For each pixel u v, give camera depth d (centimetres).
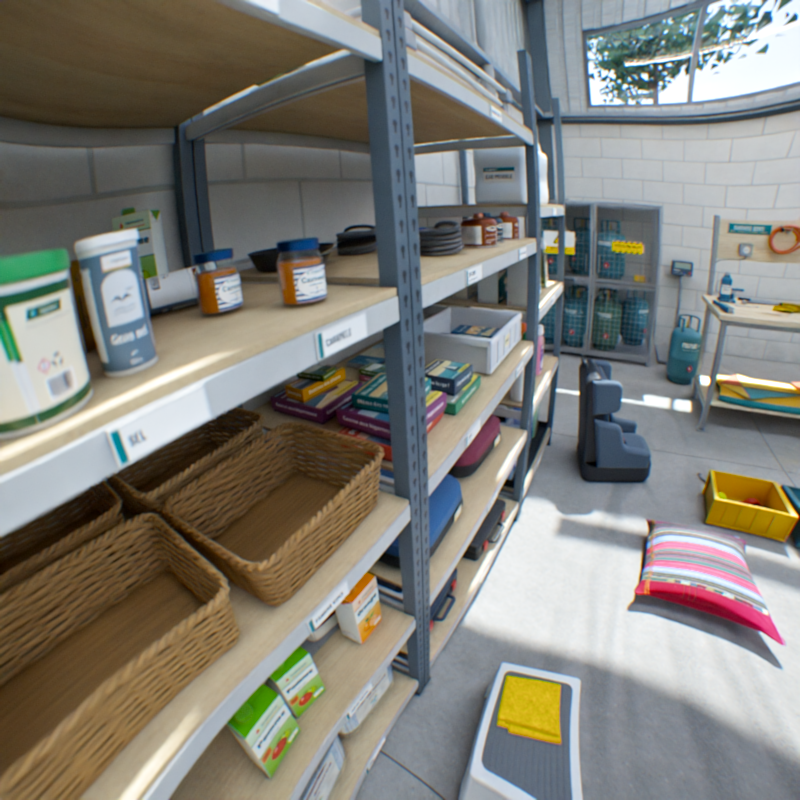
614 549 159.4
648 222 365.4
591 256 344.9
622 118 344.3
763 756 84.3
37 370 22.8
